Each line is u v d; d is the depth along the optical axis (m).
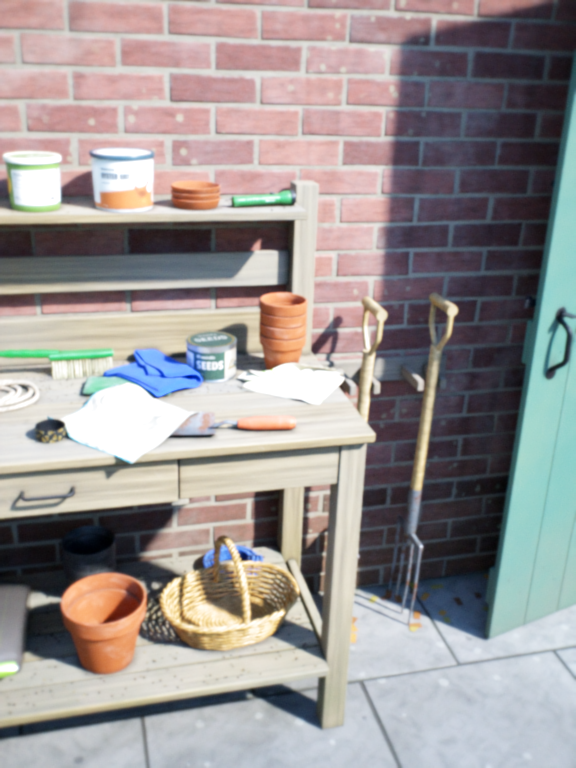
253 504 2.461
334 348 2.334
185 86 1.974
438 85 2.127
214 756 2.033
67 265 2.023
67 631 2.112
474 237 2.316
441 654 2.405
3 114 1.899
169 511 2.398
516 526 2.333
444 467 2.587
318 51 2.022
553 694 2.271
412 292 2.330
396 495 2.579
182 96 1.981
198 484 1.768
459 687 2.283
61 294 2.085
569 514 2.442
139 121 1.979
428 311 2.366
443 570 2.746
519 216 2.326
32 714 1.848
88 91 1.926
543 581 2.495
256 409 1.892
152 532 2.412
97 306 2.120
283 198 1.998
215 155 2.054
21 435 1.726
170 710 2.169
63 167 1.976
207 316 2.162
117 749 2.041
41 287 2.027
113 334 2.117
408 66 2.091
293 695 2.234
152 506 2.377
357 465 1.846
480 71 2.142
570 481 2.388
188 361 2.043
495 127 2.210
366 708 2.200
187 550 2.466
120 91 1.944
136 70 1.937
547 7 2.124
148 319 2.125
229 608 2.201
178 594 2.164
